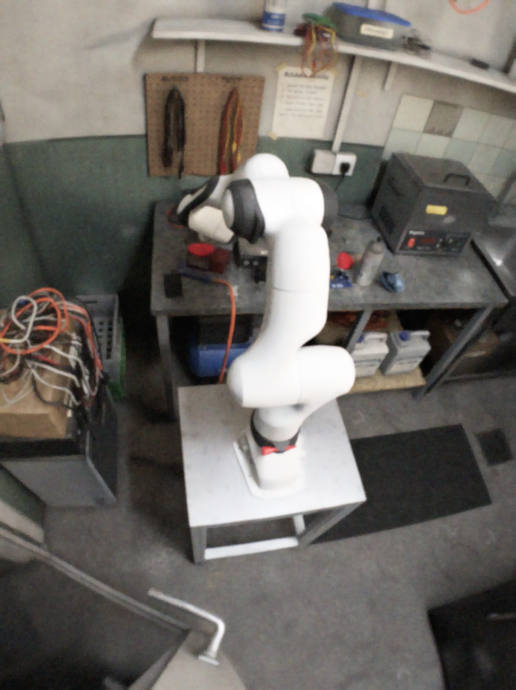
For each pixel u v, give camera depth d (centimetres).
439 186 131.7
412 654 135.5
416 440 199.0
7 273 136.5
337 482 101.3
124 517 160.5
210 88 124.6
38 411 96.6
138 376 204.1
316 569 156.3
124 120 130.0
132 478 171.6
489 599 114.1
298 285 66.5
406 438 199.3
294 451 95.5
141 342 217.3
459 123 145.7
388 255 154.5
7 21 93.7
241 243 137.5
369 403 210.4
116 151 138.9
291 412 84.4
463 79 130.4
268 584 150.7
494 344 205.4
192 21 101.6
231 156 147.0
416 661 133.6
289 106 134.9
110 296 191.3
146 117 130.7
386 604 148.7
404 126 145.6
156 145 138.4
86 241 169.1
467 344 179.4
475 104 139.2
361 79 129.1
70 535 152.0
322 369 75.8
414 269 151.4
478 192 135.3
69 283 186.6
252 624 140.1
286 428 86.6
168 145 139.3
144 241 174.8
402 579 155.7
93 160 139.9
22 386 100.2
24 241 153.5
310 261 65.3
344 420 202.5
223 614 141.4
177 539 157.9
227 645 134.0
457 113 142.1
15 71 107.2
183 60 116.8
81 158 138.2
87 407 130.4
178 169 147.9
